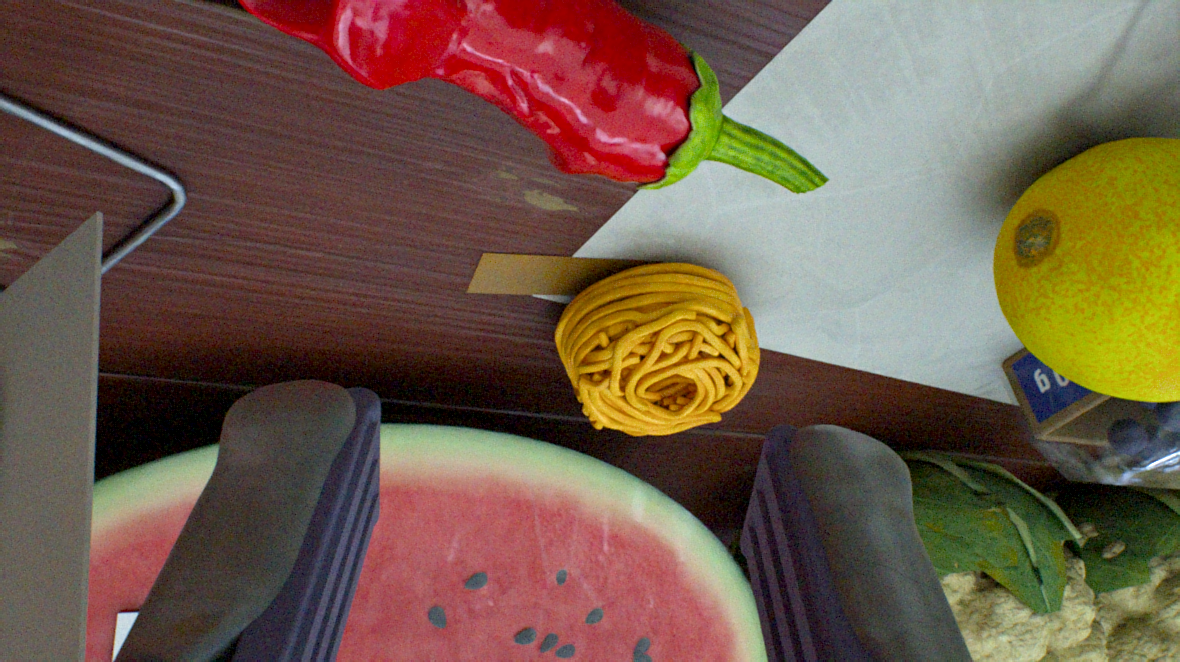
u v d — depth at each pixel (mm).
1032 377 410
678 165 212
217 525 83
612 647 361
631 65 201
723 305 302
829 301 352
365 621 317
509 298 311
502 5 187
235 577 78
